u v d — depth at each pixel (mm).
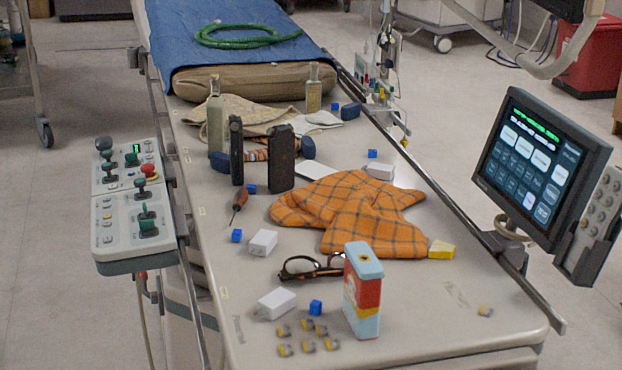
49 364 2209
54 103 4204
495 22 5397
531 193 1294
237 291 1183
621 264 2787
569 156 1220
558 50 4578
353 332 1091
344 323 1114
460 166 3553
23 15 3375
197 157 1647
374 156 1663
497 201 1381
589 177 1179
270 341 1072
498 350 1100
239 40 2122
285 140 1452
